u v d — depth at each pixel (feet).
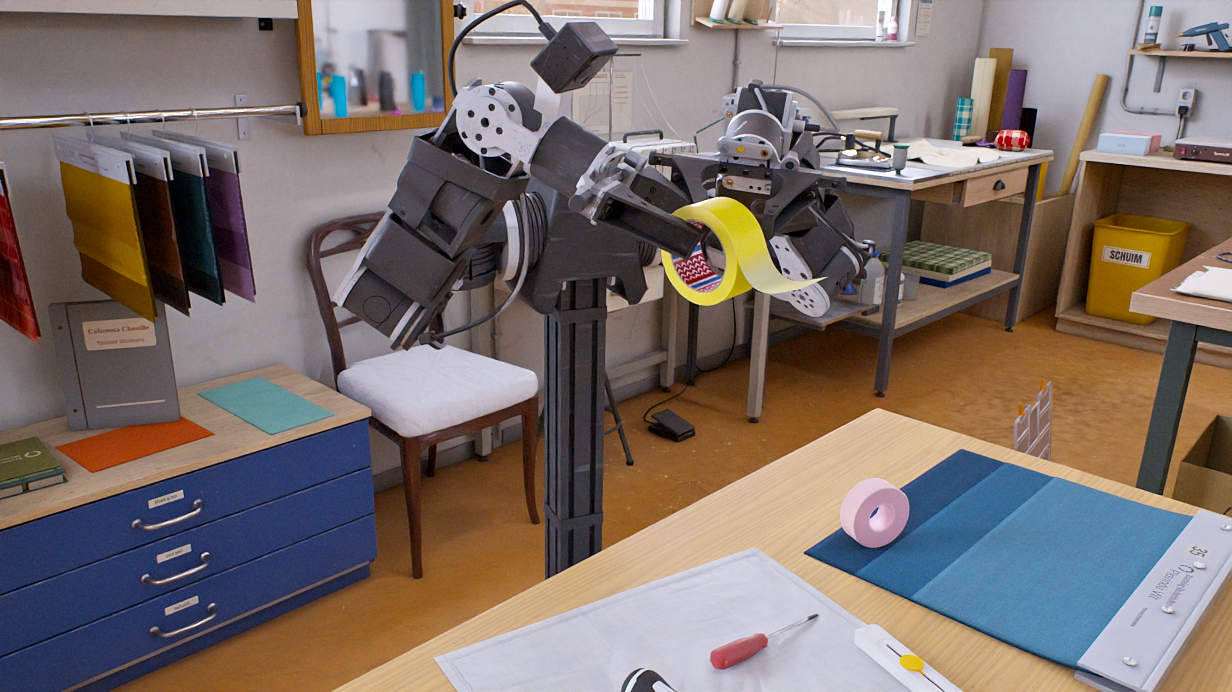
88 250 6.769
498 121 2.487
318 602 7.932
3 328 6.985
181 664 7.133
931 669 2.554
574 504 4.079
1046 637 2.751
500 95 2.481
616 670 2.588
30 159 6.853
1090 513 3.483
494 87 2.478
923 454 3.972
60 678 6.391
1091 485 3.732
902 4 15.402
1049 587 3.008
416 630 7.598
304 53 7.648
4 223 5.570
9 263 5.764
